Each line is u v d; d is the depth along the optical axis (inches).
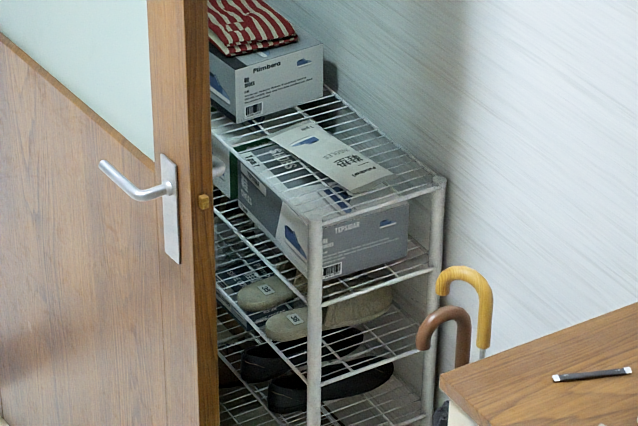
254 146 124.43
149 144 105.96
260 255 119.57
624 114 97.35
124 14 103.26
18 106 120.86
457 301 119.86
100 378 123.79
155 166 104.69
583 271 105.25
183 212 103.35
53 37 113.43
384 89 120.68
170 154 102.38
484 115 110.23
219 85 122.10
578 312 106.97
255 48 121.35
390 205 117.03
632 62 95.42
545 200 106.77
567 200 104.66
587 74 99.38
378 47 119.80
